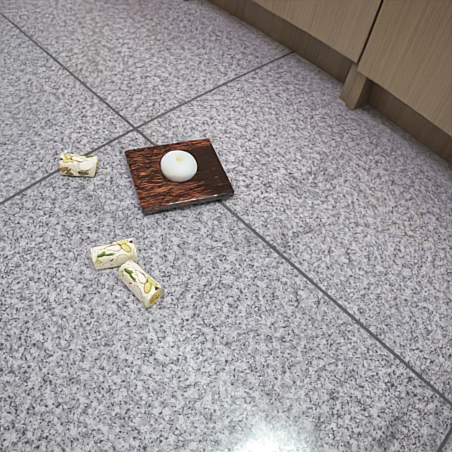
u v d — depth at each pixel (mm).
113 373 475
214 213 630
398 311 578
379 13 664
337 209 671
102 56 817
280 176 693
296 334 538
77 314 510
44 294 517
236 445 448
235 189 663
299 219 647
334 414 482
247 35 937
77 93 742
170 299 541
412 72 678
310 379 505
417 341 554
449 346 555
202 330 523
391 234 658
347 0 701
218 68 843
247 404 477
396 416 489
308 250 617
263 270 586
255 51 901
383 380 515
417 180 741
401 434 475
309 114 799
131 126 711
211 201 643
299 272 593
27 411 432
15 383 447
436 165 776
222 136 727
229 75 834
